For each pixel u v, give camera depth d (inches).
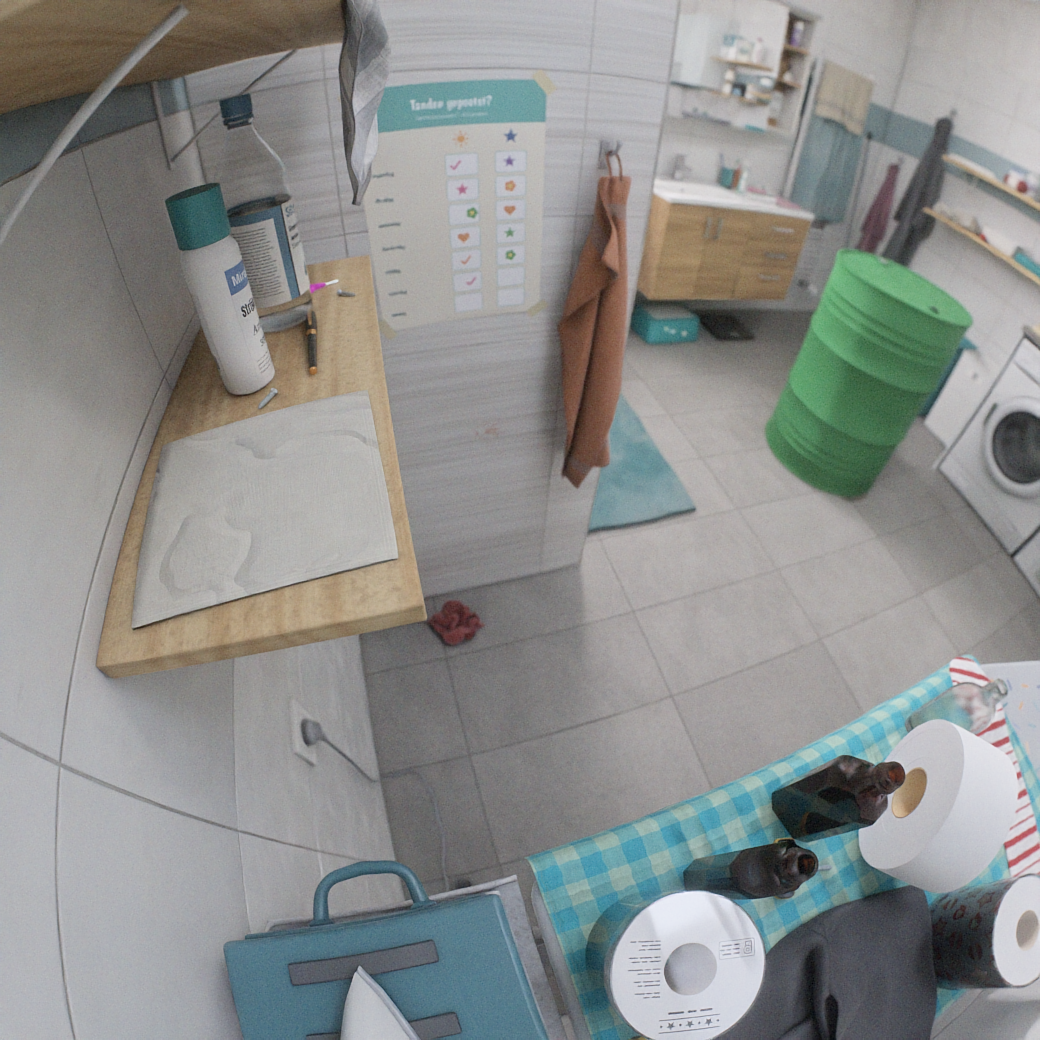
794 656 57.18
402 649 56.54
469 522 52.60
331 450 15.17
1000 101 50.25
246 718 19.58
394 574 12.53
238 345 15.66
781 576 65.09
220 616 11.43
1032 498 62.41
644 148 27.41
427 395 38.97
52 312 9.50
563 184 28.46
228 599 11.62
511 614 60.18
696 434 83.68
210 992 9.20
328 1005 8.86
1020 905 8.81
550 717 52.17
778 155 86.51
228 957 9.24
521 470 48.80
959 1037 8.32
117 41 4.62
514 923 14.25
